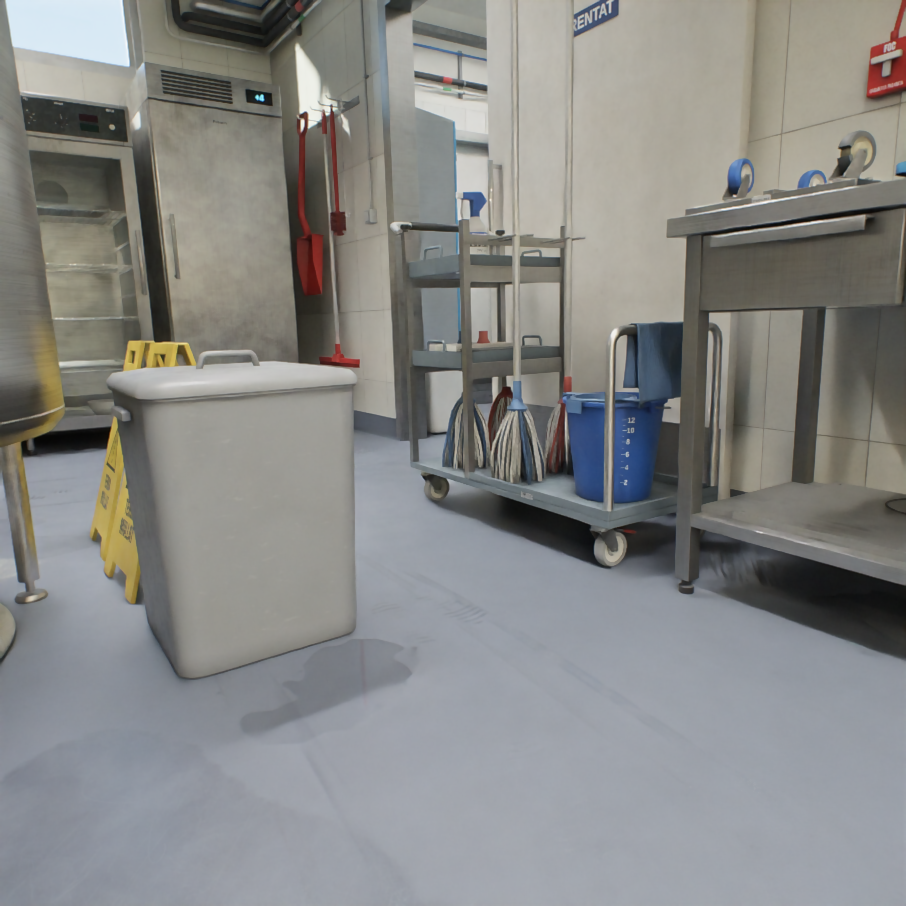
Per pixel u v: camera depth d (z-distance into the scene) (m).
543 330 2.688
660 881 0.823
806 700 1.193
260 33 4.614
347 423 1.398
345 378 1.368
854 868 0.838
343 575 1.448
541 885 0.821
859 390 1.793
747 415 2.065
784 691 1.222
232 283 4.003
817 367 1.810
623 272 2.321
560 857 0.862
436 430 4.025
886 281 1.200
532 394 2.791
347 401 1.390
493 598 1.654
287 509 1.353
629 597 1.640
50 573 1.915
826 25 1.756
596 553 1.819
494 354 2.254
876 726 1.116
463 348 2.167
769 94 1.895
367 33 3.621
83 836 0.924
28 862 0.884
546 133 2.543
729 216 1.396
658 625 1.489
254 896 0.818
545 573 1.806
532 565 1.867
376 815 0.942
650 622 1.505
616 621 1.513
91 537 2.199
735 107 1.922
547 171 2.563
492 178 2.755
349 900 0.808
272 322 4.163
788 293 1.345
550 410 2.710
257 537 1.329
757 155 1.943
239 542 1.311
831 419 1.861
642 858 0.858
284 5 4.253
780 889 0.809
